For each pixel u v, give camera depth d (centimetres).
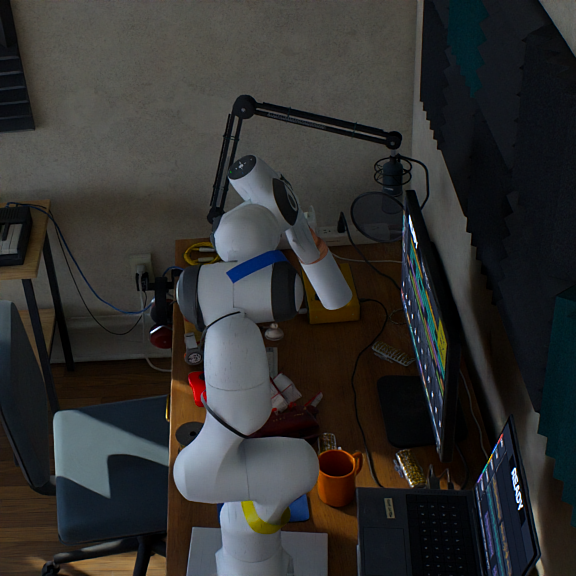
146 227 354.6
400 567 195.9
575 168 156.1
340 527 222.1
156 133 333.1
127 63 319.7
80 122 333.1
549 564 199.3
